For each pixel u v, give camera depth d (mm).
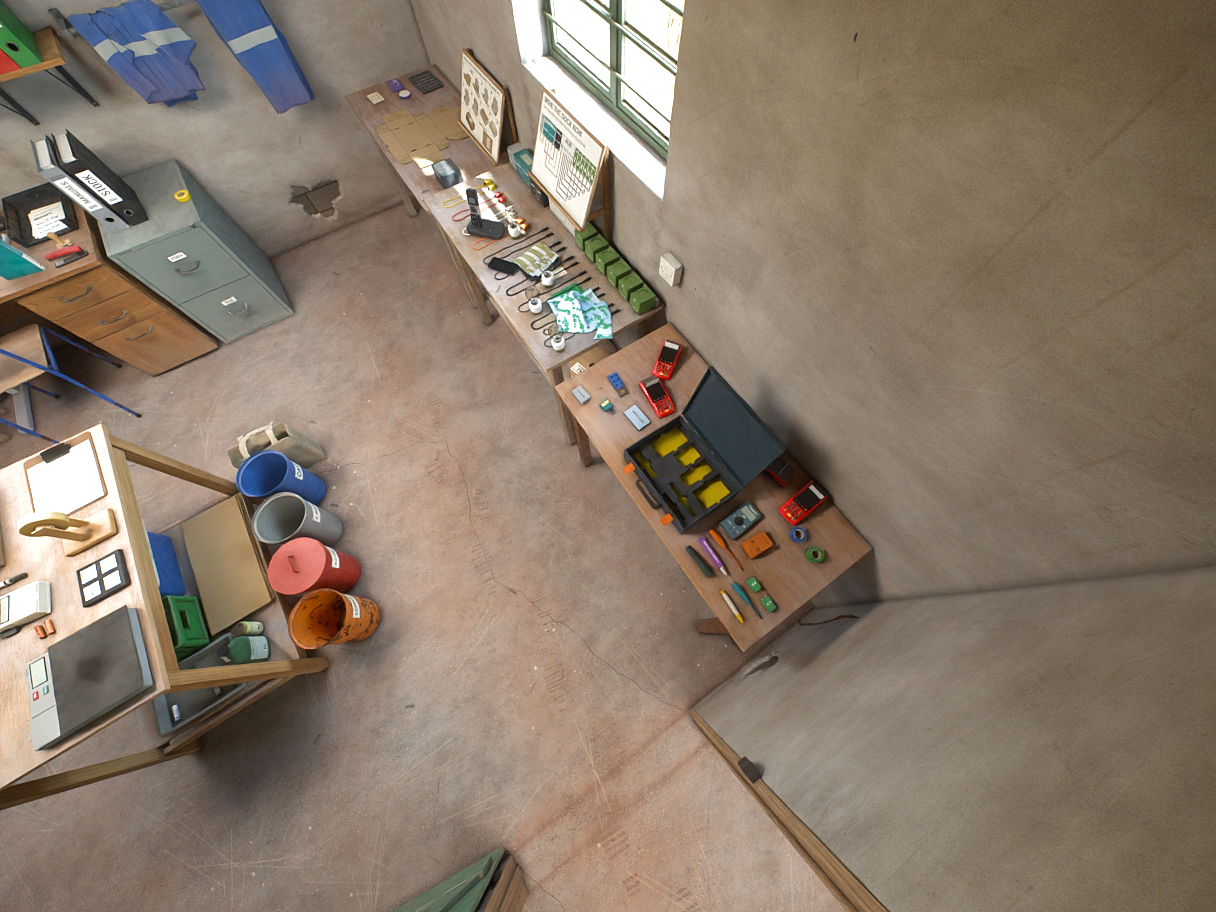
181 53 2079
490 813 1873
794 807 880
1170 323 623
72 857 1817
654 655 2113
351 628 1935
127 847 1830
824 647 1589
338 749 1964
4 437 2540
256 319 2808
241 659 1788
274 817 1870
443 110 2514
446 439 2563
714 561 1467
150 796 1899
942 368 948
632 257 1866
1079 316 704
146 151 2366
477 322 2896
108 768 1609
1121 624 748
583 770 1933
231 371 2748
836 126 869
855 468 1364
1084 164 612
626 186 1618
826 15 782
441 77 2645
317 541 1986
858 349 1113
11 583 1414
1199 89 505
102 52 1946
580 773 1929
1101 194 613
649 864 1808
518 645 2131
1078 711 649
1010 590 1091
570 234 1996
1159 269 604
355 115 2757
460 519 2376
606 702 2036
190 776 1926
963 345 884
